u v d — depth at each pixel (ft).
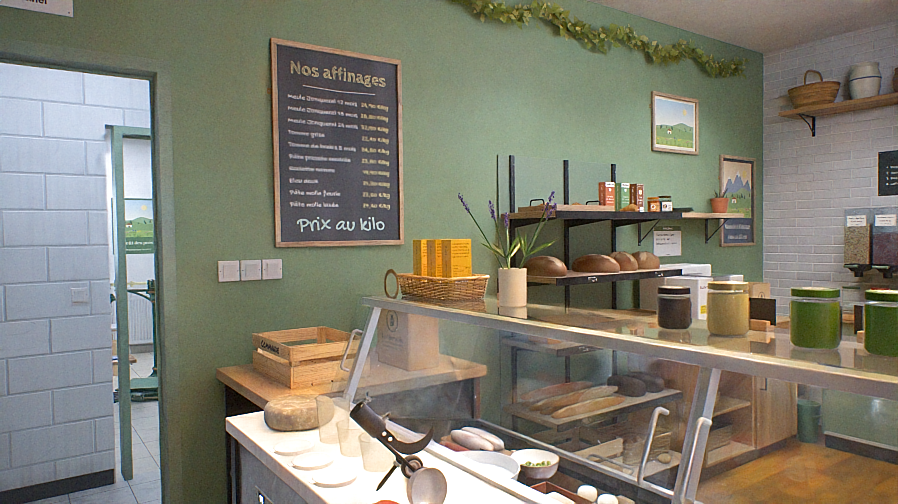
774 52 15.397
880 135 13.577
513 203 10.807
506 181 10.720
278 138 8.330
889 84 13.410
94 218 11.584
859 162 13.928
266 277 8.300
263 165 8.286
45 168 11.126
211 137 7.892
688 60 13.790
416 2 9.637
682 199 13.749
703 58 13.688
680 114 13.600
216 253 7.953
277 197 8.335
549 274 9.844
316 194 8.698
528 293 11.064
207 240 7.885
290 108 8.457
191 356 7.797
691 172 13.928
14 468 10.936
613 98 12.353
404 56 9.528
